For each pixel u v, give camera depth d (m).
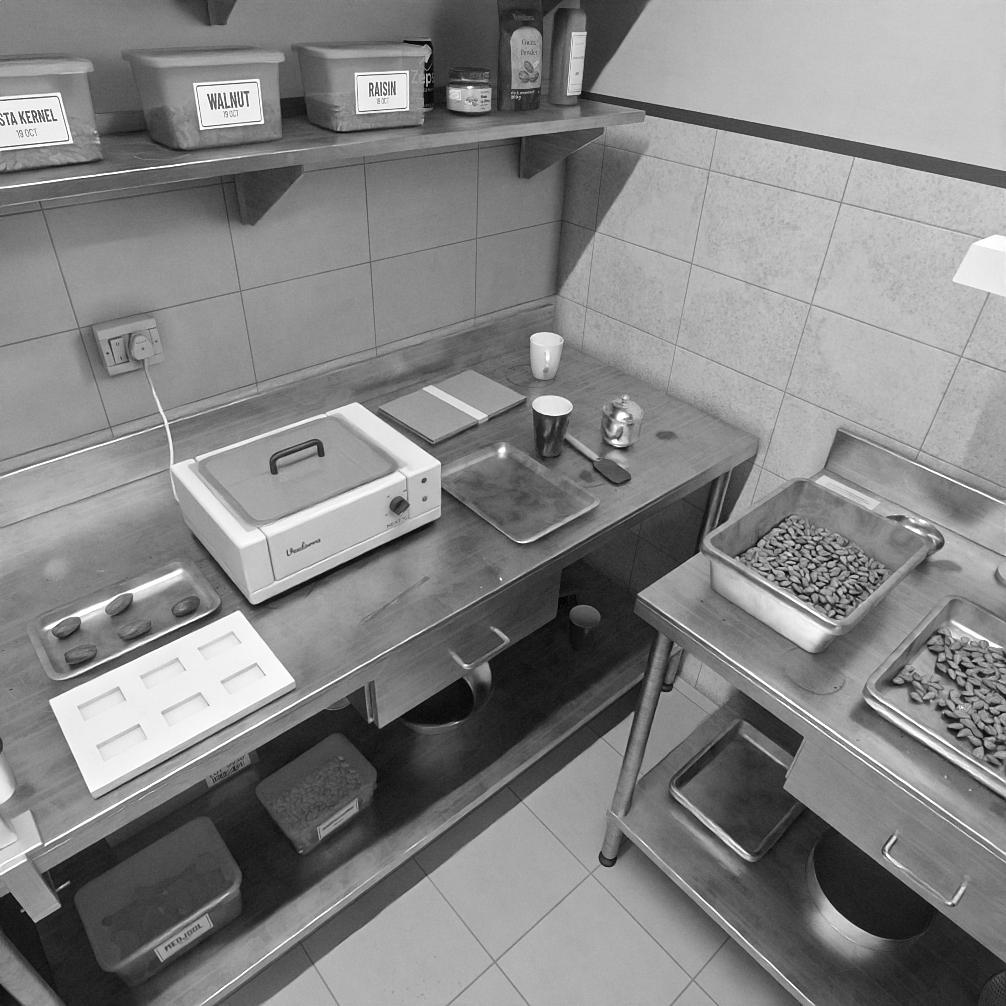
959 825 0.909
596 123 1.436
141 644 1.072
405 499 1.266
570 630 1.965
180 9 1.125
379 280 1.613
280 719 1.015
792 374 1.556
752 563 1.253
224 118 1.045
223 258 1.360
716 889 1.480
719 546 1.225
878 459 1.461
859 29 1.217
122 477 1.415
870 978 1.351
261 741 1.010
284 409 1.589
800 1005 1.503
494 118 1.357
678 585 1.248
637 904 1.664
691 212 1.596
